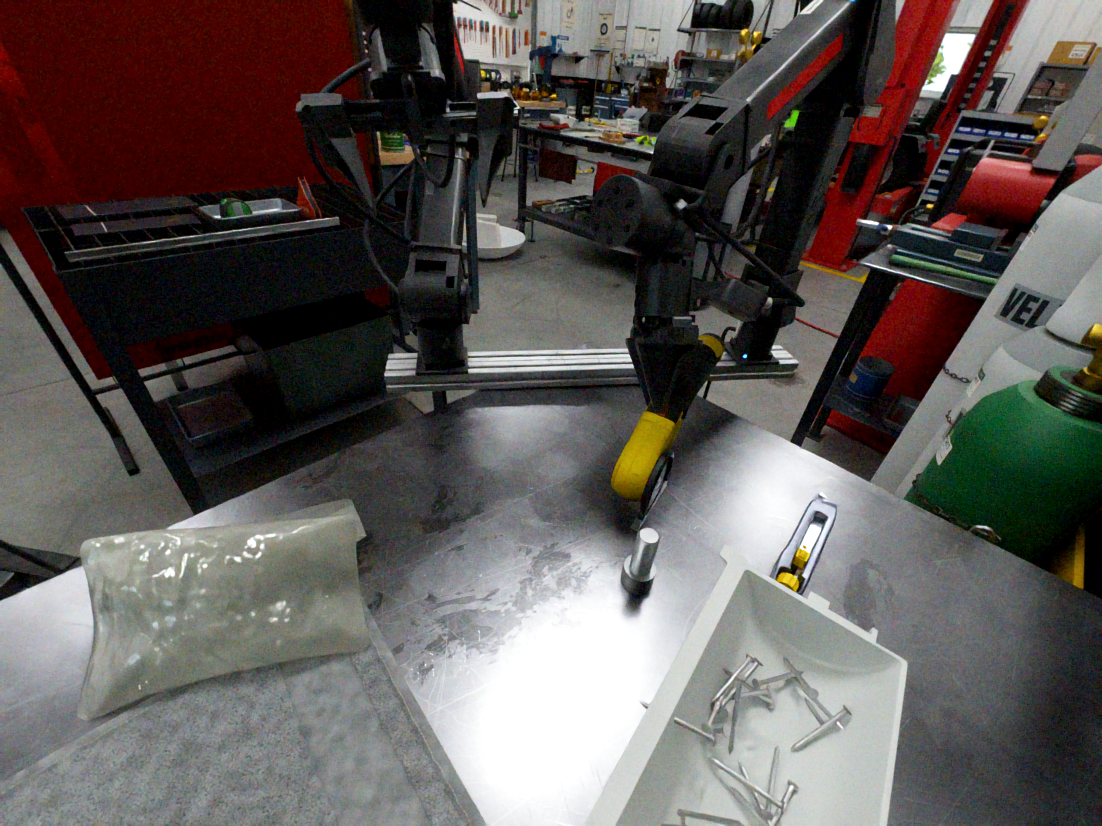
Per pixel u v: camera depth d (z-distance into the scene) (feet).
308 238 4.372
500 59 18.686
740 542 1.629
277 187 5.648
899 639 1.386
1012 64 20.828
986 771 1.129
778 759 1.083
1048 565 2.371
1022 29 20.232
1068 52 18.884
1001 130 14.139
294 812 0.955
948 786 1.098
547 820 0.989
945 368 3.715
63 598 1.279
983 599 1.523
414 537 1.533
